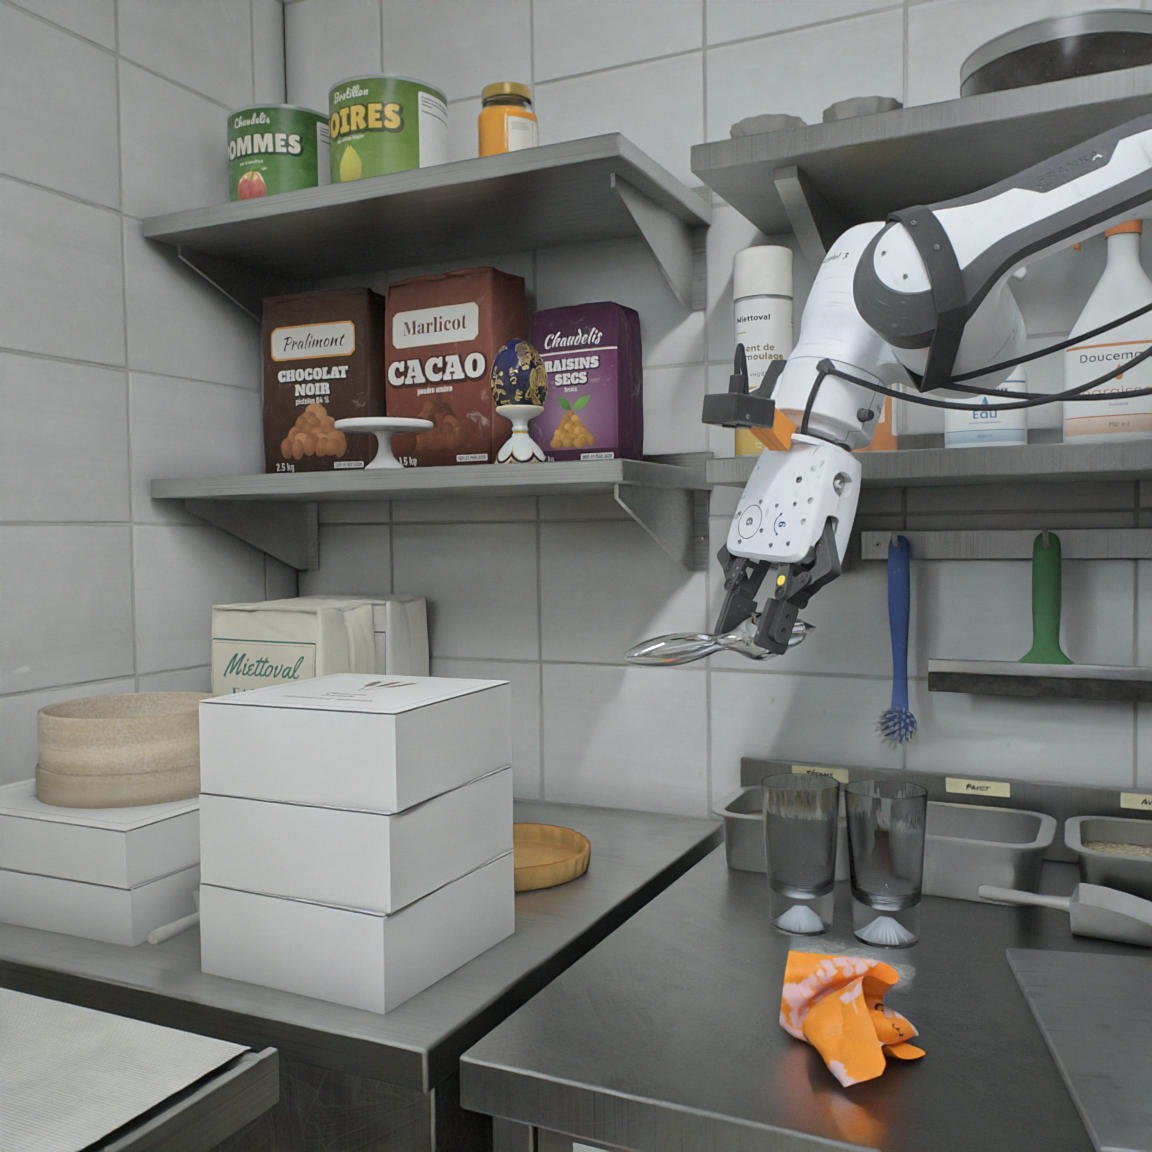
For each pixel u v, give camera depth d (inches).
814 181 46.36
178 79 59.69
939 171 45.32
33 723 51.85
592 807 60.40
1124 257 42.75
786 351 46.80
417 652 61.13
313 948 35.87
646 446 58.13
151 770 44.39
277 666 53.88
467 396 56.26
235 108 63.54
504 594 62.20
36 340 51.89
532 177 48.16
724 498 56.39
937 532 51.57
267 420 62.55
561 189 49.88
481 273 56.05
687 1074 30.60
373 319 60.48
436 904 37.06
